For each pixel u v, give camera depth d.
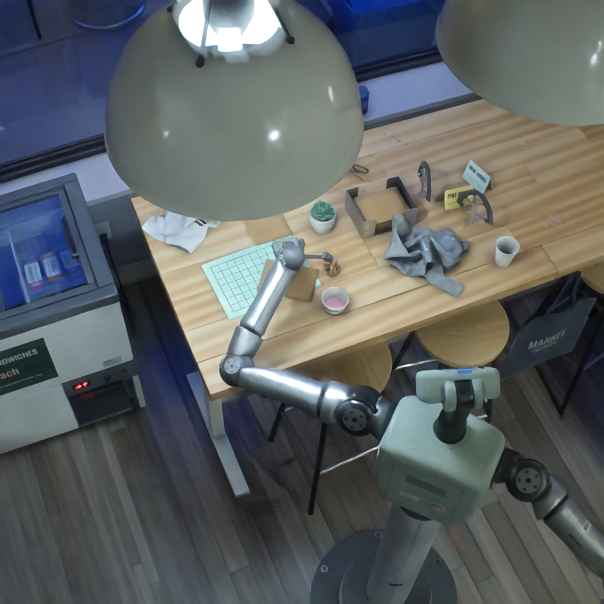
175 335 3.827
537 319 3.057
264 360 2.528
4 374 2.997
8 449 3.389
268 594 3.182
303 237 2.787
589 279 3.101
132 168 1.772
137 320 3.868
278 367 2.515
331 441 3.549
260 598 3.172
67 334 2.966
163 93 1.662
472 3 1.949
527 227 2.829
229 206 1.743
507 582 3.212
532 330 3.108
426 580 3.078
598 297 3.978
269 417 3.607
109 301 2.914
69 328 2.945
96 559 3.242
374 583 2.876
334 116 1.740
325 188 1.814
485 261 2.745
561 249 2.779
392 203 2.811
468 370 1.967
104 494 3.397
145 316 3.880
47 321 2.864
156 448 3.517
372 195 2.829
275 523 3.344
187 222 2.755
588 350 3.333
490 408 3.272
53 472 3.444
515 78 1.921
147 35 1.723
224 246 2.762
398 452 2.079
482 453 2.073
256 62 1.647
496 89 1.966
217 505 3.383
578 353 3.802
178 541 3.294
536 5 1.847
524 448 3.537
